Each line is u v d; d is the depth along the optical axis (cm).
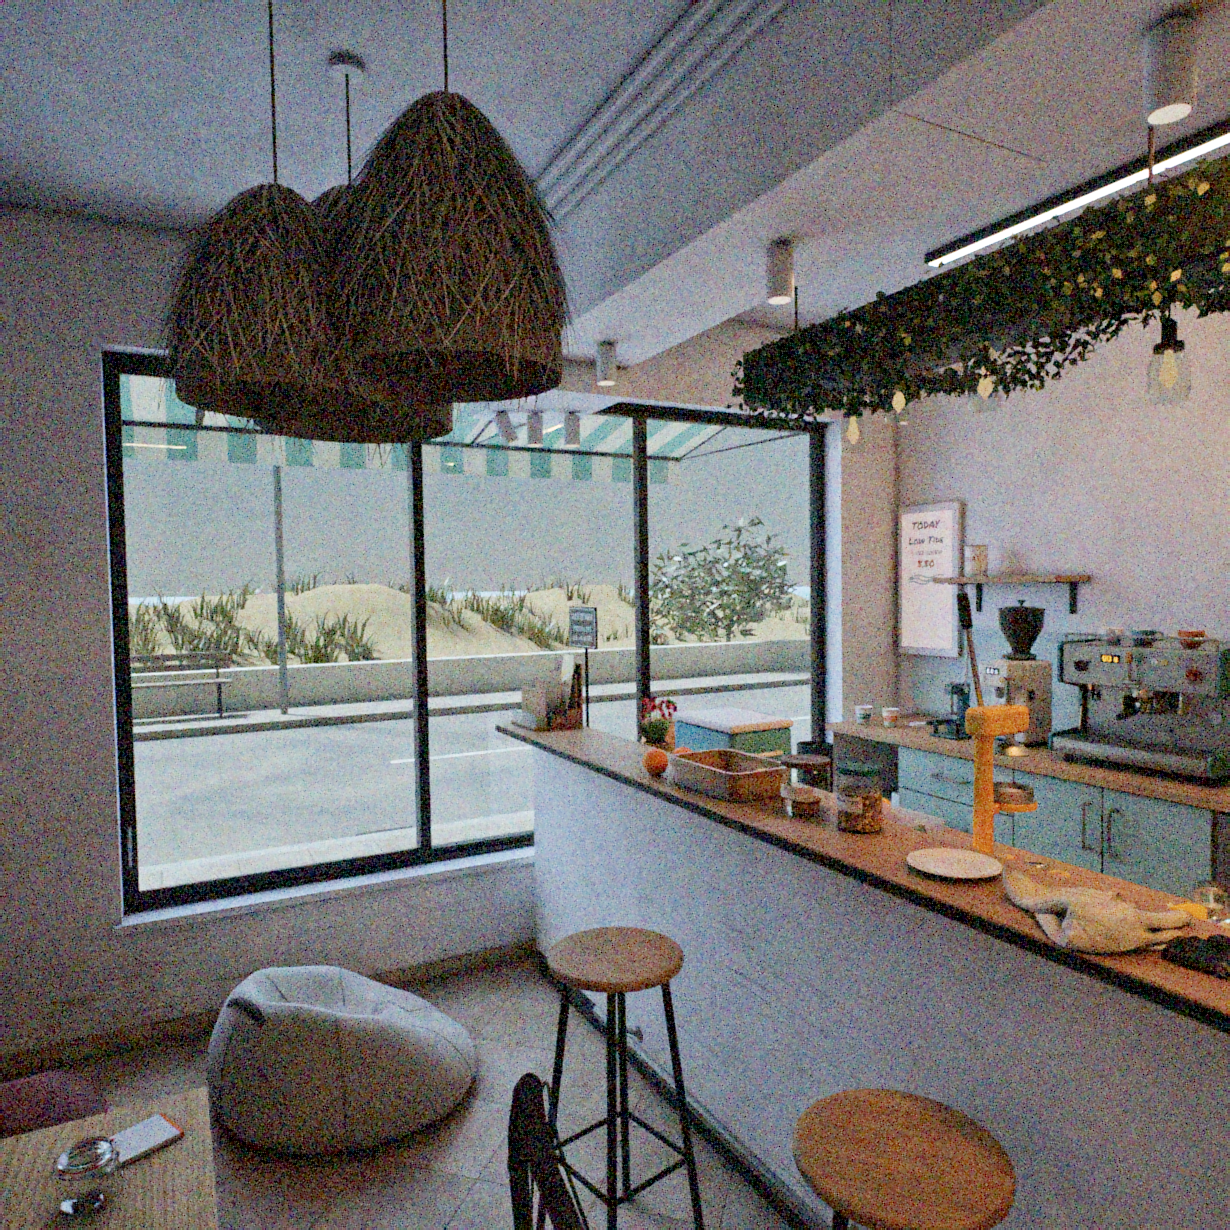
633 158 225.2
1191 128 241.5
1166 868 285.0
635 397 386.3
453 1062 262.0
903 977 177.0
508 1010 323.5
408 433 232.5
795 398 305.4
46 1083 229.3
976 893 149.8
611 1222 184.5
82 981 292.5
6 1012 282.7
